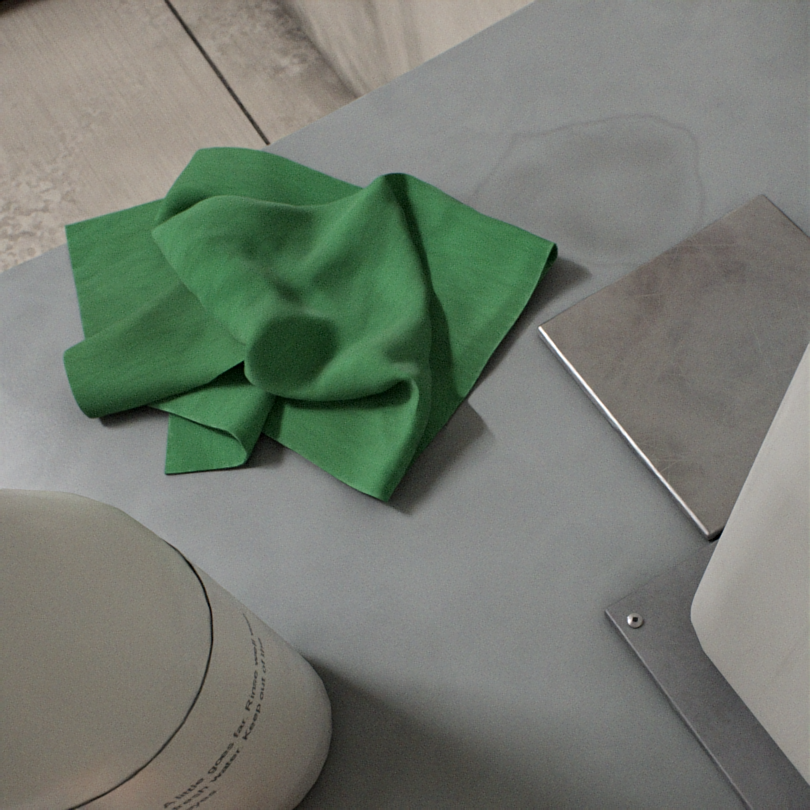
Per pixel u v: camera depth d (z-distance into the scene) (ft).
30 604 0.514
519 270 1.217
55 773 0.559
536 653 1.017
